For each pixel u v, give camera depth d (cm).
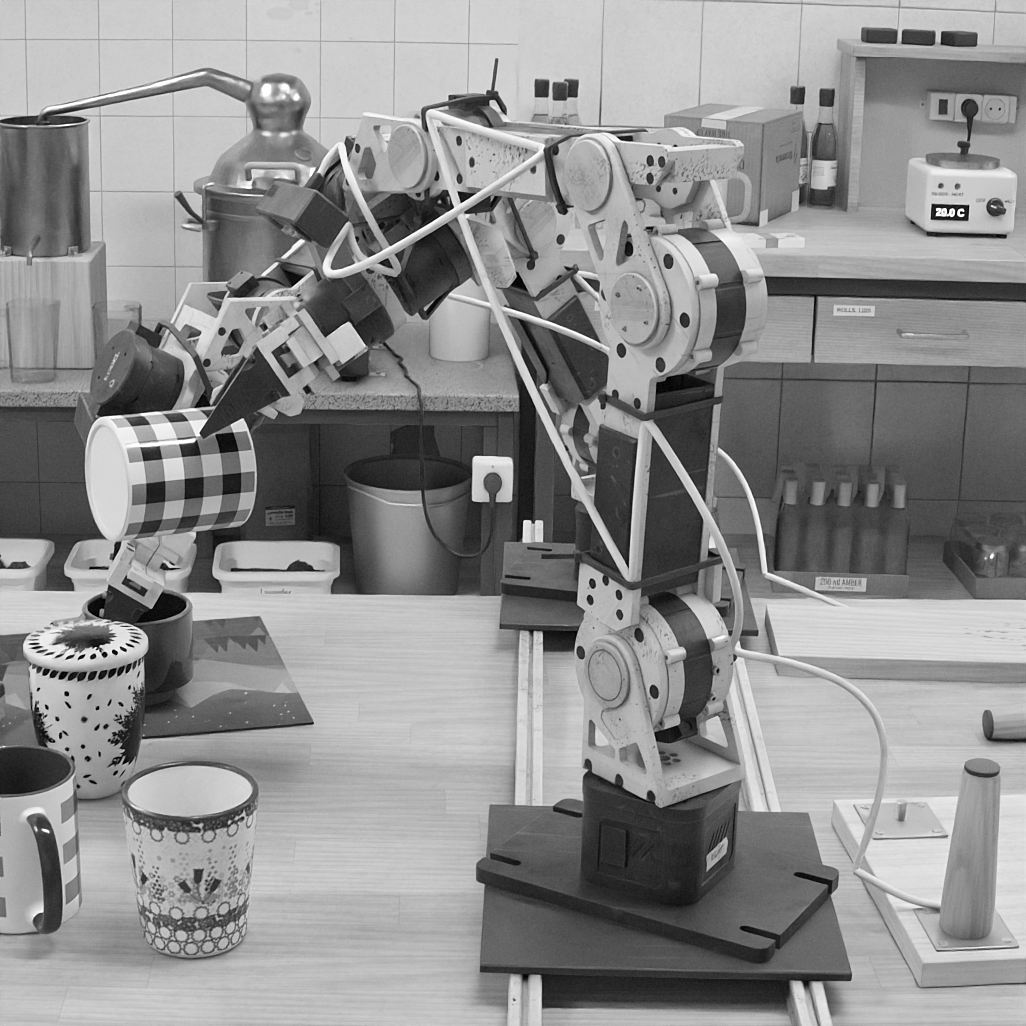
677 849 130.6
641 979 130.1
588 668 132.3
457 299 165.4
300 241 170.2
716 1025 125.0
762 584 411.0
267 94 376.8
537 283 176.4
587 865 134.3
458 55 419.1
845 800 151.7
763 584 411.0
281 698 171.8
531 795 151.1
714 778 132.2
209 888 129.2
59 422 436.9
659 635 129.3
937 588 411.2
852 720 170.9
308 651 182.9
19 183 377.0
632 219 122.9
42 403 370.2
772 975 126.0
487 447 378.0
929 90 420.6
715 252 123.4
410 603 195.3
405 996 127.5
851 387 442.3
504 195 132.7
